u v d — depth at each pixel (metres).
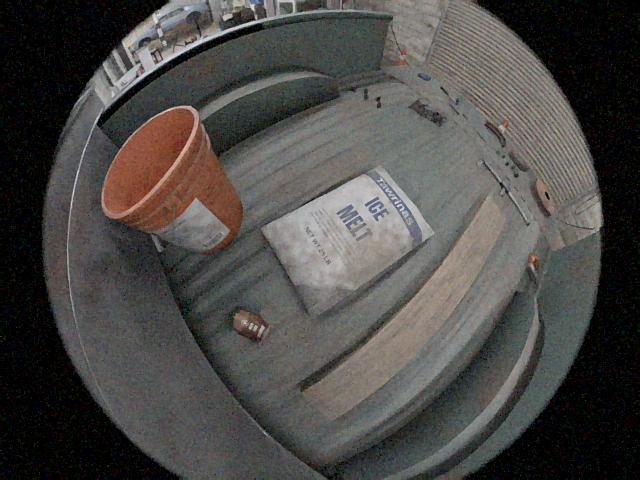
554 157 1.182
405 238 0.528
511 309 0.505
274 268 0.582
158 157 0.415
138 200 0.386
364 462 0.328
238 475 0.134
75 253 0.144
